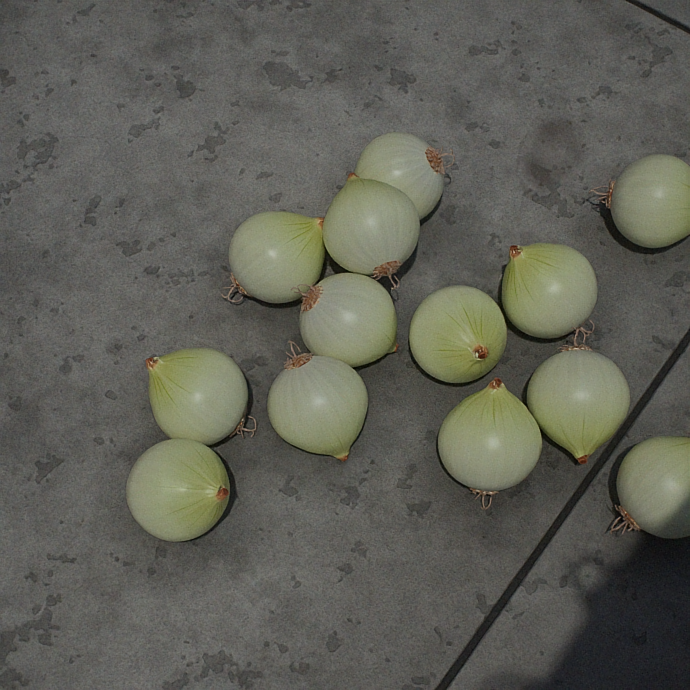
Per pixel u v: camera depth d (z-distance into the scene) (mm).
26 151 1312
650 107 1323
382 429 1182
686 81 1336
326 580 1125
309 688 1087
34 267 1257
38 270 1256
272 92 1338
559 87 1335
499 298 1236
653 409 1186
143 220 1277
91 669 1096
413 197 1212
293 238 1175
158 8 1385
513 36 1363
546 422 1126
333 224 1159
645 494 1078
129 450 1177
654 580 1121
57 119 1328
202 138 1316
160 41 1367
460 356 1134
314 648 1101
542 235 1263
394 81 1341
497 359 1158
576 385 1107
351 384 1124
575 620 1108
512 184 1288
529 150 1304
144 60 1357
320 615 1113
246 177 1296
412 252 1182
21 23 1379
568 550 1133
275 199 1285
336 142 1311
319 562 1132
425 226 1270
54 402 1198
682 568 1125
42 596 1123
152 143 1314
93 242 1268
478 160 1300
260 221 1182
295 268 1174
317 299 1156
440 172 1223
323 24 1373
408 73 1345
